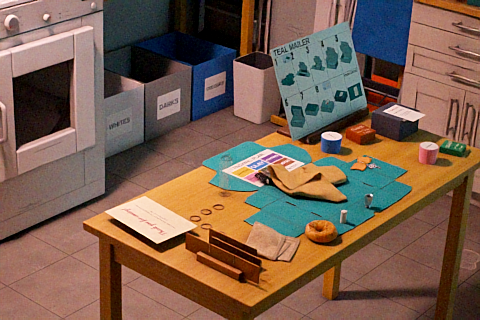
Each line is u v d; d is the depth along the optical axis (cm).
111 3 541.1
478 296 401.3
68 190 439.3
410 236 440.2
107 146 491.6
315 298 395.0
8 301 384.2
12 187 414.2
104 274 290.4
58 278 399.4
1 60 384.1
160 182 473.8
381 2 491.1
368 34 498.8
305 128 340.0
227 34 586.5
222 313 265.5
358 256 423.8
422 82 456.9
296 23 552.7
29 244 420.6
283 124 533.1
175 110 521.6
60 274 401.9
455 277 356.7
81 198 447.3
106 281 290.8
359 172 319.8
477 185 455.3
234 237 282.0
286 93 334.0
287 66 335.0
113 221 286.8
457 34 438.6
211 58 557.7
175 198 300.2
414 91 461.0
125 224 285.6
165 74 534.2
